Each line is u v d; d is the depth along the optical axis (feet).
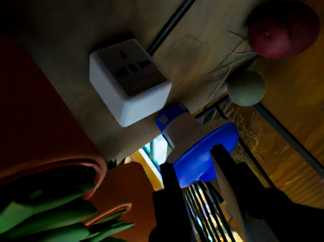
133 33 0.747
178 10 0.795
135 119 0.689
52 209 0.331
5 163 0.260
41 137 0.303
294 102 1.595
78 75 0.737
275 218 0.319
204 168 1.111
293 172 1.980
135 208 1.004
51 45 0.604
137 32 0.755
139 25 0.737
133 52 0.702
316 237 0.284
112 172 1.064
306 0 1.199
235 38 1.206
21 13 0.505
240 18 1.086
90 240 0.679
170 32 0.822
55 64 0.654
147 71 0.673
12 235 0.329
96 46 0.695
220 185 0.491
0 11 0.478
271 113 1.837
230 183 0.388
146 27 0.762
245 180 0.379
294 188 2.081
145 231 0.970
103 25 0.656
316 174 1.768
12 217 0.252
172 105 1.301
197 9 0.851
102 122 1.026
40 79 0.402
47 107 0.353
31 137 0.296
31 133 0.301
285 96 1.633
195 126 1.251
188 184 1.176
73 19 0.588
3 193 0.356
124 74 0.692
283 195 0.347
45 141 0.302
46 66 0.641
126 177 1.070
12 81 0.346
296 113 1.629
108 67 0.655
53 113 0.352
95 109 0.924
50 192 0.316
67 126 0.355
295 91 1.542
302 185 1.969
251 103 1.466
